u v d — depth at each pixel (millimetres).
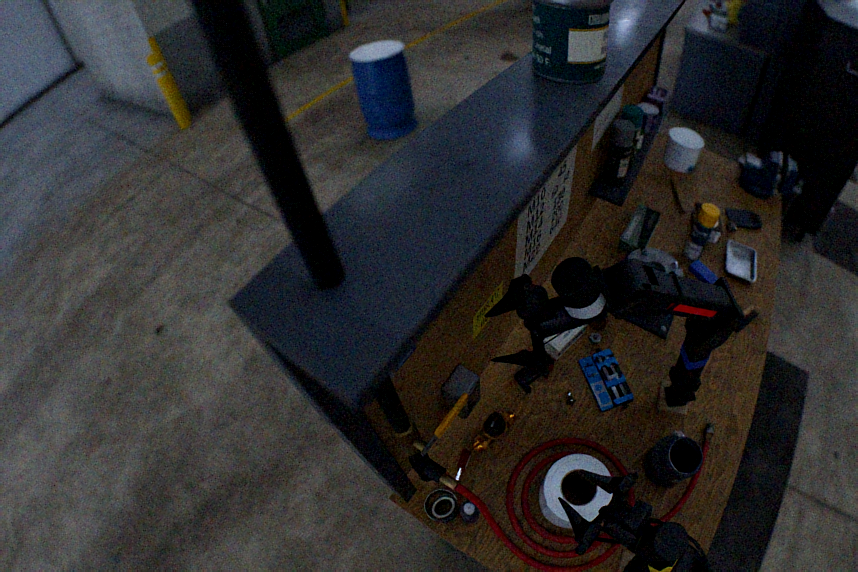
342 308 316
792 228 2318
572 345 1120
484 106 478
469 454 943
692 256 1222
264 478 1837
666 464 761
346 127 3740
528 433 989
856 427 1434
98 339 2549
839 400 1550
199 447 1966
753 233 1267
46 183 4724
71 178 4532
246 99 200
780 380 1709
